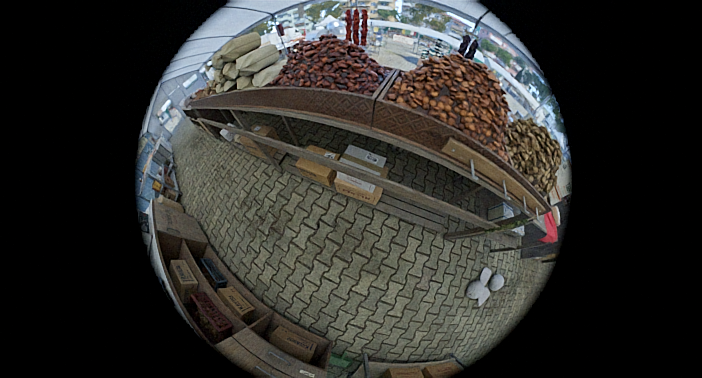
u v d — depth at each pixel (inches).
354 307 32.75
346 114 15.00
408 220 45.42
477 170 12.44
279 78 15.31
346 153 38.84
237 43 10.62
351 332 27.60
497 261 34.40
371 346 24.05
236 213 46.15
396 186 23.34
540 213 8.11
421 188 52.84
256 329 16.68
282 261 39.33
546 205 6.36
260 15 36.47
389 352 21.89
